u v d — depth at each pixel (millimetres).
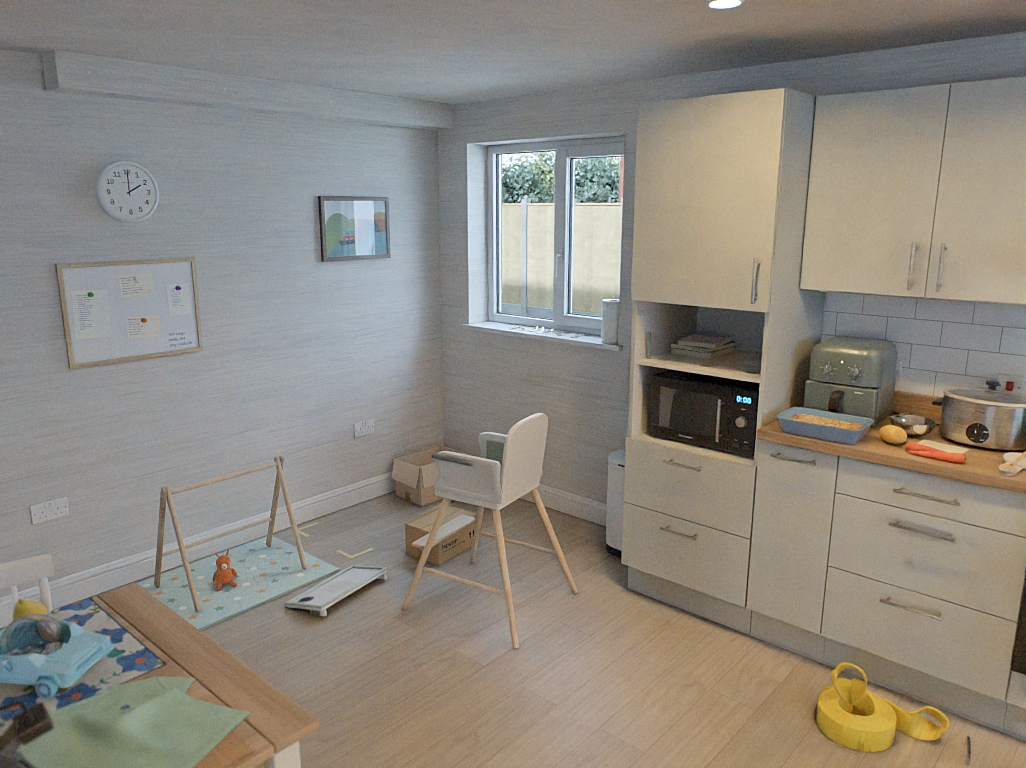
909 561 2627
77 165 3192
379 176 4356
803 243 2972
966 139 2546
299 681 2857
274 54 3044
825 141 2844
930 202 2647
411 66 3304
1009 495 2392
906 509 2609
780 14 2416
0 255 3035
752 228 2802
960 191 2582
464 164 4525
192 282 3625
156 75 3240
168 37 2740
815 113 2852
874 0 2253
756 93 2710
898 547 2643
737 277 2872
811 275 2961
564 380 4289
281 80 3666
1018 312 2797
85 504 3420
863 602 2757
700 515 3152
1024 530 2380
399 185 4473
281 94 3680
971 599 2515
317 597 3404
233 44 2857
